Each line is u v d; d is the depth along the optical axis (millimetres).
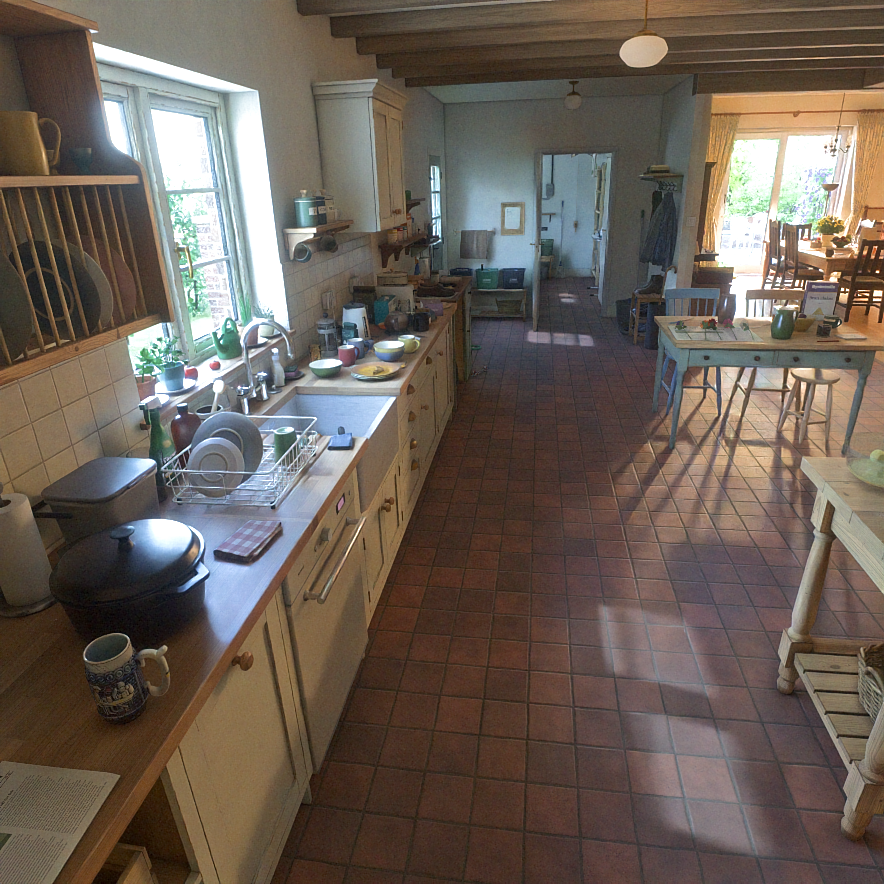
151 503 1508
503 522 3331
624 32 3626
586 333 7257
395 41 3824
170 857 1183
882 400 4892
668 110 6721
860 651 2039
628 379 5583
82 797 879
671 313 6355
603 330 7374
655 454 4075
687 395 5136
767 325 4190
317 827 1768
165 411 1940
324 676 1844
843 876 1584
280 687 1541
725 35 3979
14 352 1143
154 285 1532
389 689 2255
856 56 4326
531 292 8088
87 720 1022
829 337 3853
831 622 2503
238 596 1329
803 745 1966
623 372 5785
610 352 6450
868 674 1768
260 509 1689
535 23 3276
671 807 1790
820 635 2435
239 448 1753
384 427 2467
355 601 2155
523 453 4155
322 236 3199
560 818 1772
